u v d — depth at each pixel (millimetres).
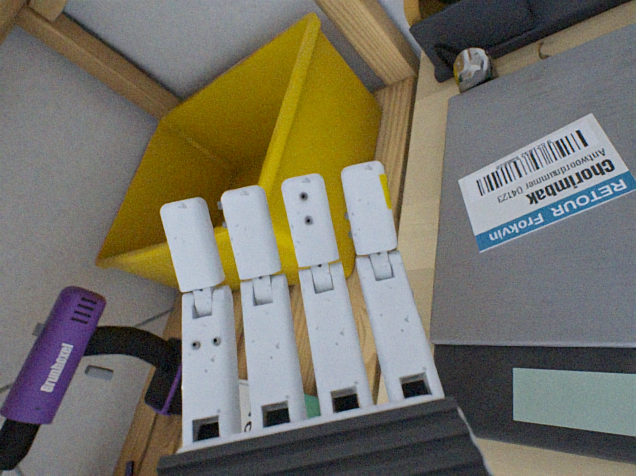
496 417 249
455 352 284
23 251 564
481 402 258
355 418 99
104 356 618
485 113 352
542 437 230
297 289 496
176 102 708
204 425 121
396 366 119
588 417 219
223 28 584
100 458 594
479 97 364
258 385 120
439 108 440
